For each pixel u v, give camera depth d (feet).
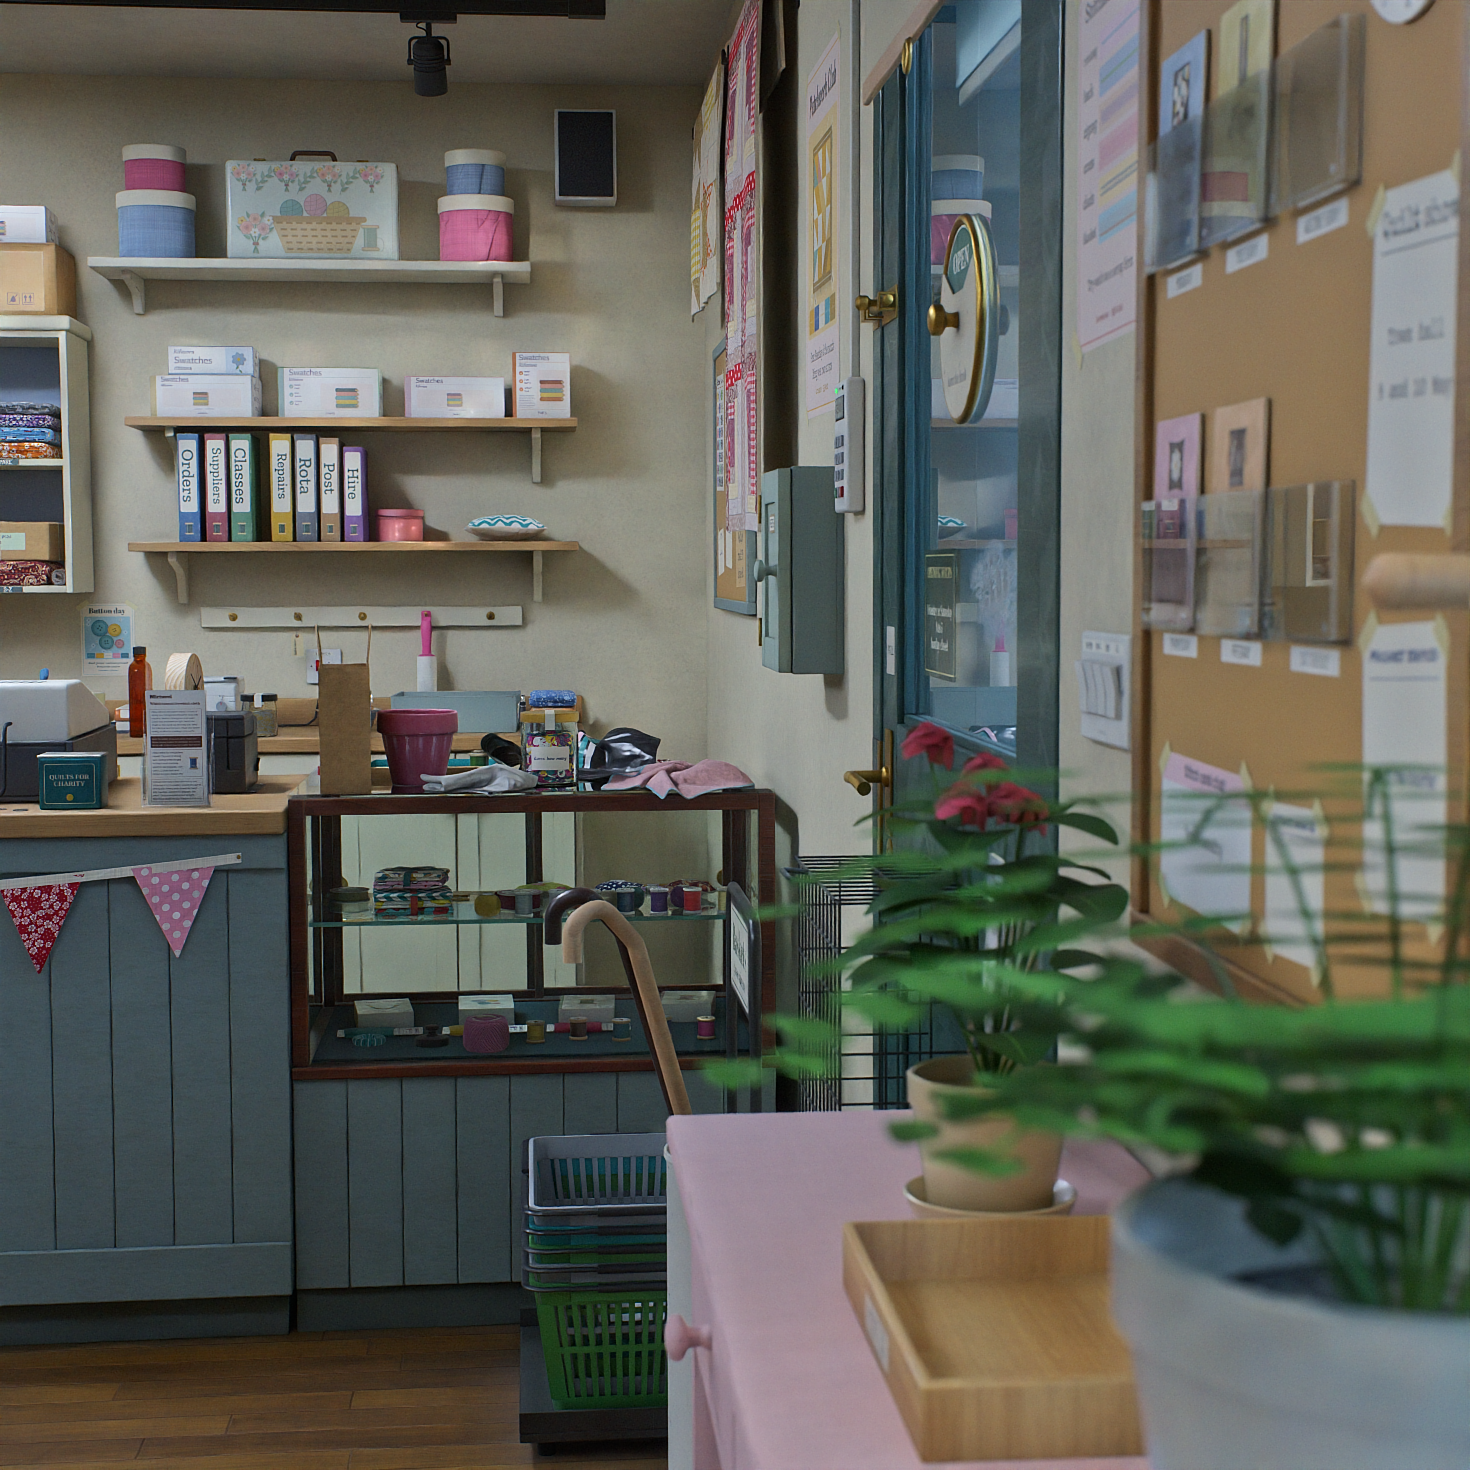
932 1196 4.966
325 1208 12.812
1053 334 6.503
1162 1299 1.823
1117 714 5.724
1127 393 5.762
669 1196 10.572
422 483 19.110
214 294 18.850
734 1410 4.067
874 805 9.964
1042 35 6.669
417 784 13.096
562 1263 11.062
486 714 18.206
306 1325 12.916
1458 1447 1.699
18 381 18.735
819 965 2.063
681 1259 10.485
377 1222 12.844
